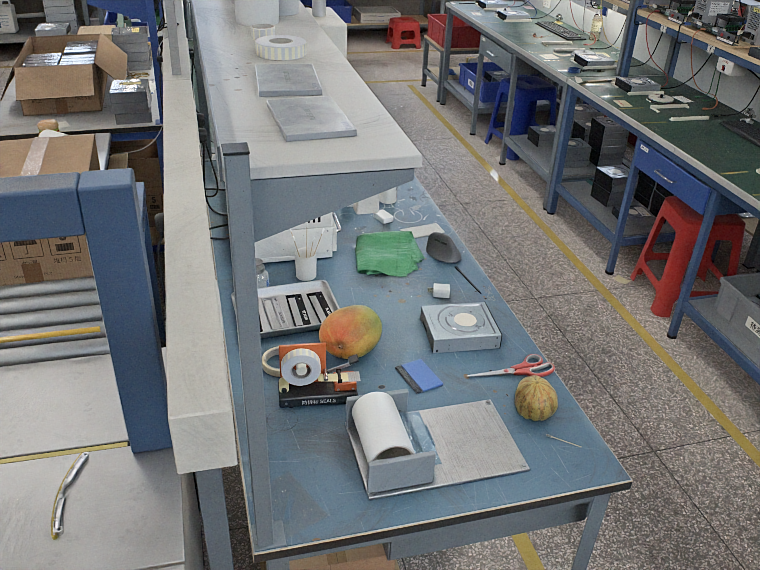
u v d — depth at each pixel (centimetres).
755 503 232.8
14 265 188.7
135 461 140.5
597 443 148.4
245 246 91.5
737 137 303.8
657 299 323.7
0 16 618.8
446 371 166.5
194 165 177.0
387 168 94.4
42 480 135.2
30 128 288.3
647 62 398.3
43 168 204.5
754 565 212.1
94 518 128.4
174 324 121.0
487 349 174.2
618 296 337.0
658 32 385.7
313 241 202.9
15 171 202.2
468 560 211.1
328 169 92.3
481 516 133.4
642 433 259.3
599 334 310.5
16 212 110.0
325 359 153.9
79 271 194.9
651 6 347.4
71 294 188.8
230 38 142.7
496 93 507.3
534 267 356.5
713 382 285.5
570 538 219.0
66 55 321.5
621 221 337.6
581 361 294.0
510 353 173.2
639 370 290.4
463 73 536.1
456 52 549.6
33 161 208.2
